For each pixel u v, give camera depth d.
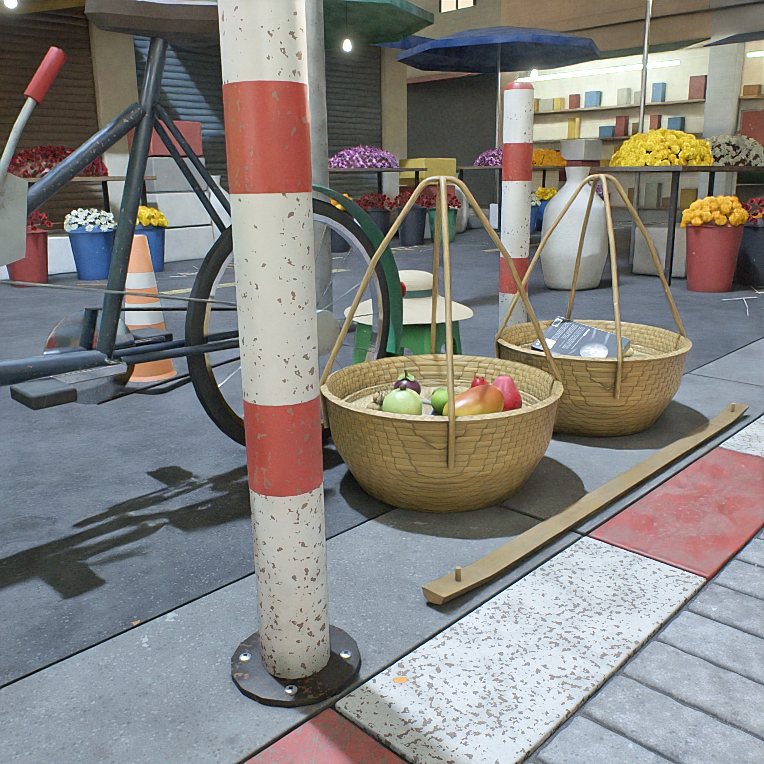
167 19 1.270
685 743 0.815
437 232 1.507
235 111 0.748
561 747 0.815
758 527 1.309
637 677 0.929
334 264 5.448
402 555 1.235
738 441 1.730
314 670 0.924
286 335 0.803
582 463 1.616
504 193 2.234
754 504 1.399
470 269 5.028
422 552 1.244
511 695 0.894
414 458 1.305
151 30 1.265
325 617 0.928
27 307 3.794
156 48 1.294
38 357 1.248
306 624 0.902
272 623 0.901
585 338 1.802
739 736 0.822
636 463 1.610
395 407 1.391
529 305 1.449
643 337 2.010
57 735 0.837
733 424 1.848
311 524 0.874
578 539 1.288
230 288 4.328
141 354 1.355
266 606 0.900
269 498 0.854
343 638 0.997
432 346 1.705
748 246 4.082
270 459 0.839
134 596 1.124
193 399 2.139
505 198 2.234
